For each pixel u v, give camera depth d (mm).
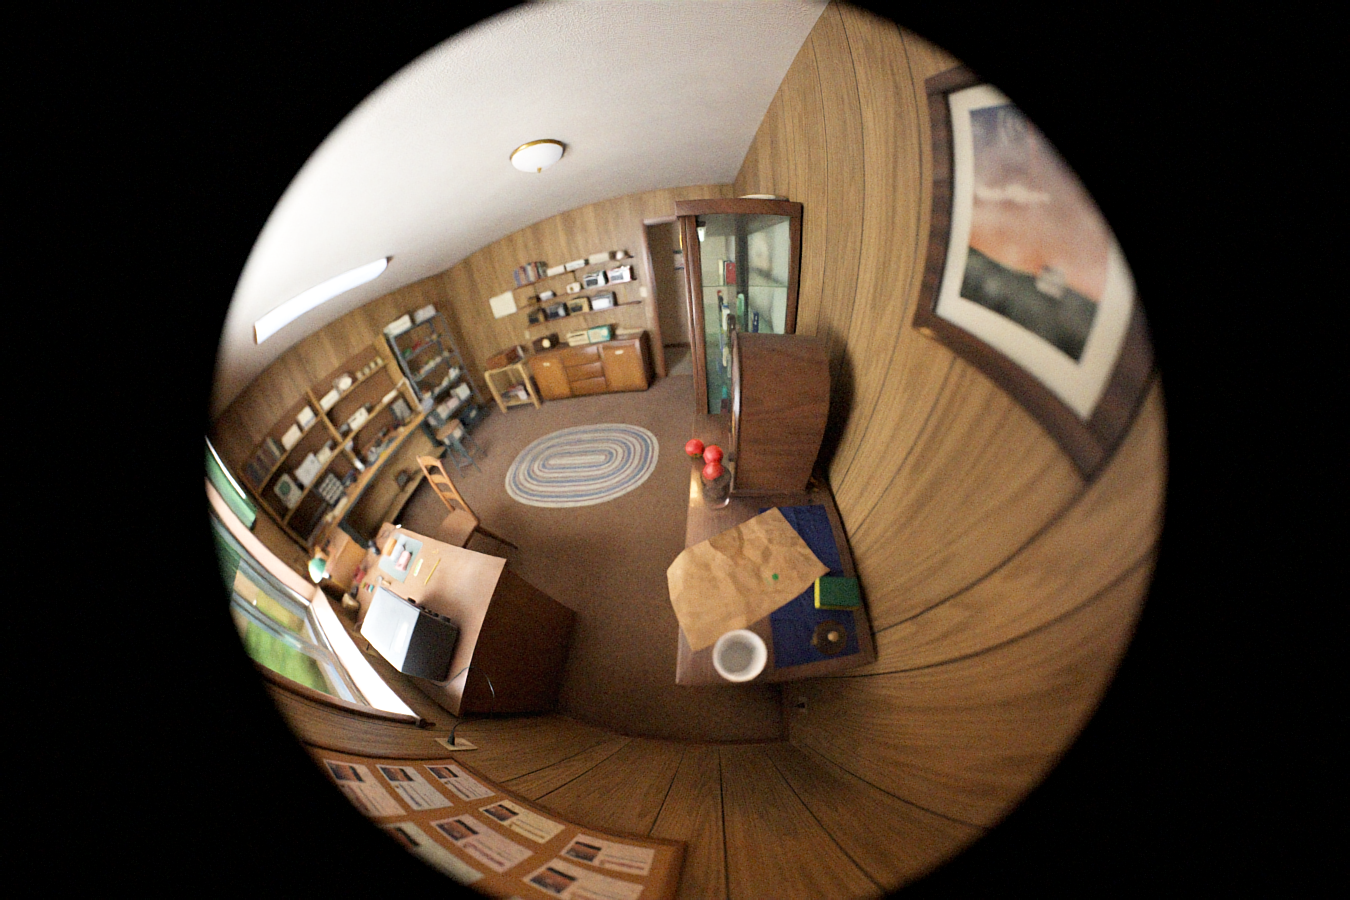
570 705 926
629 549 1674
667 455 2335
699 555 609
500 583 794
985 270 130
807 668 385
